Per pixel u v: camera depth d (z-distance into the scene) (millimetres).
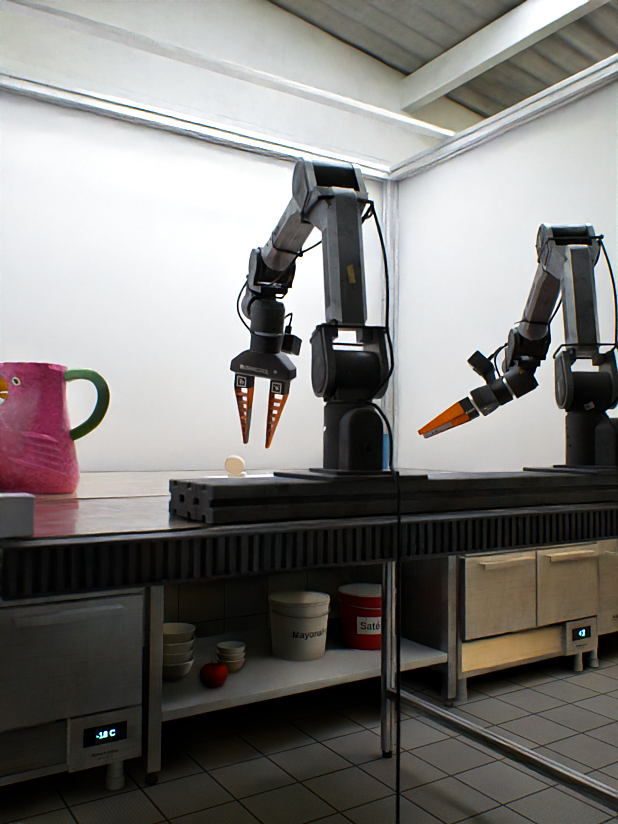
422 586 2901
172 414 1953
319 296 2212
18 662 1861
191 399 1983
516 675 3061
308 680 2368
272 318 1246
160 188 1953
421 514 871
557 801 1992
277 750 2302
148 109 1899
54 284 1800
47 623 1869
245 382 1297
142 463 1906
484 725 2520
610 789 1611
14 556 600
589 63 3321
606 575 3195
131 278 1904
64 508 894
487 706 2700
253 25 3118
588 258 1183
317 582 3215
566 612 3016
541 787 2072
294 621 2563
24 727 1943
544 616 2942
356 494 836
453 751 2307
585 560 3091
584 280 1173
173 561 673
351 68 3396
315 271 2207
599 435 1109
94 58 2741
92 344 1845
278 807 1946
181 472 1839
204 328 2009
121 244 1892
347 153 3371
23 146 1770
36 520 763
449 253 2129
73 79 2698
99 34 1570
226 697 2205
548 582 2961
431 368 2182
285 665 2522
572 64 3314
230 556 703
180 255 1978
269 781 2093
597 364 1163
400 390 2303
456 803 1976
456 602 2740
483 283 2010
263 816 1898
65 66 2682
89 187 1852
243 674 2422
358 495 845
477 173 2042
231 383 2048
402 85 3542
